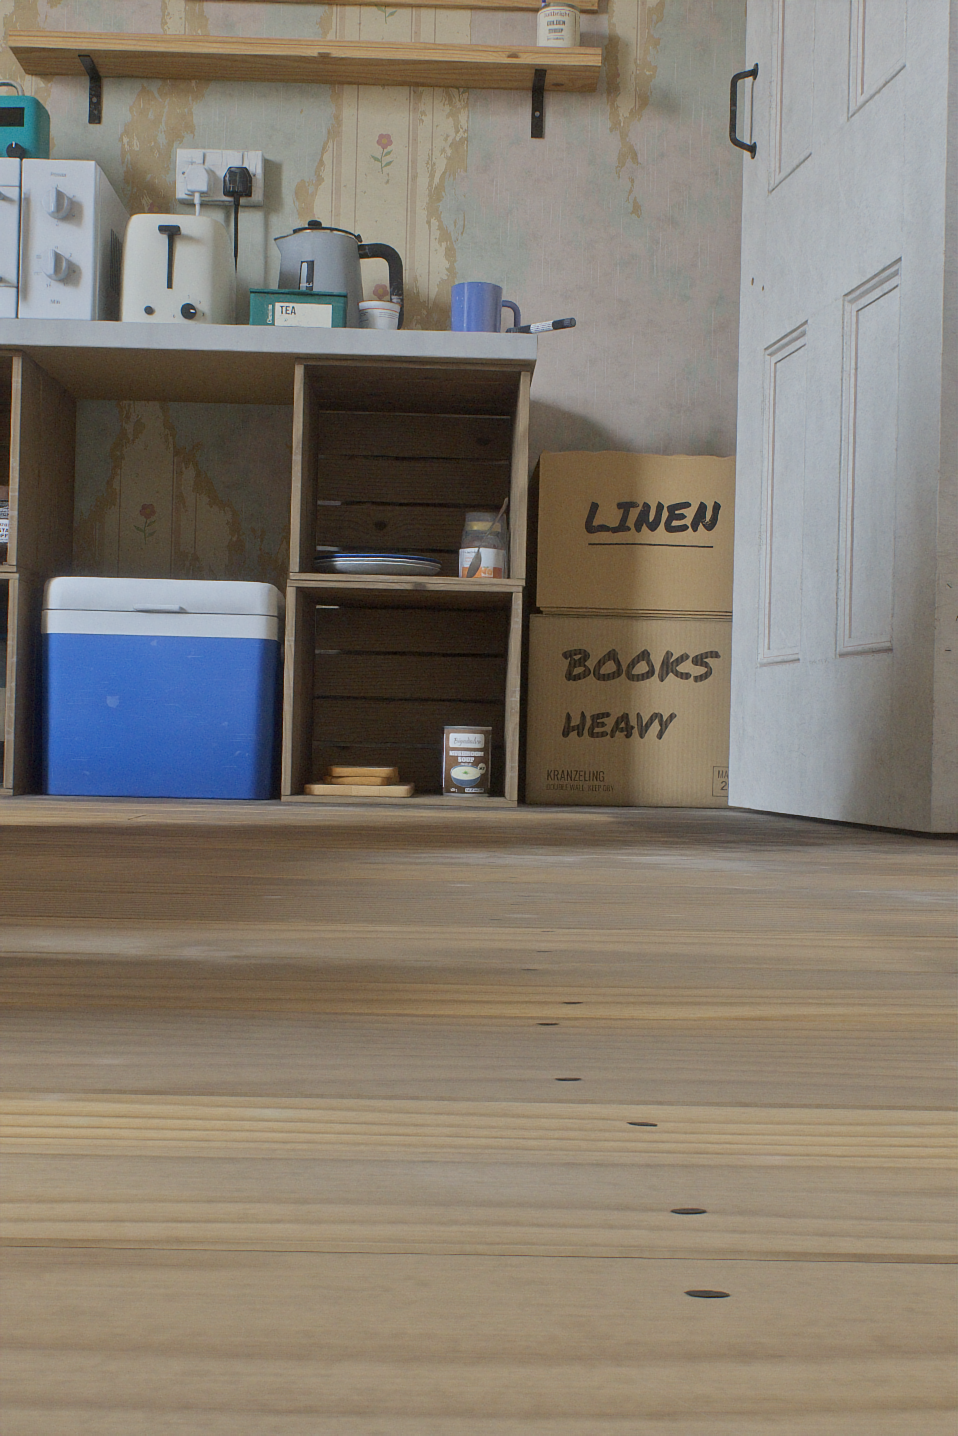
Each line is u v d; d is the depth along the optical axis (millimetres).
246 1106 487
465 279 3160
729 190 3171
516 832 1983
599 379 3163
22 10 3148
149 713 2750
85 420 3143
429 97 3161
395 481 3102
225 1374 283
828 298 2424
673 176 3169
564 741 2876
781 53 2680
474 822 2200
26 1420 262
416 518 3102
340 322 2754
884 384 2250
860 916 1085
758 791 2668
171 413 3147
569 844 1776
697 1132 468
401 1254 352
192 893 1135
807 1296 330
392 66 3067
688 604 2882
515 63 3039
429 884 1245
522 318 3161
